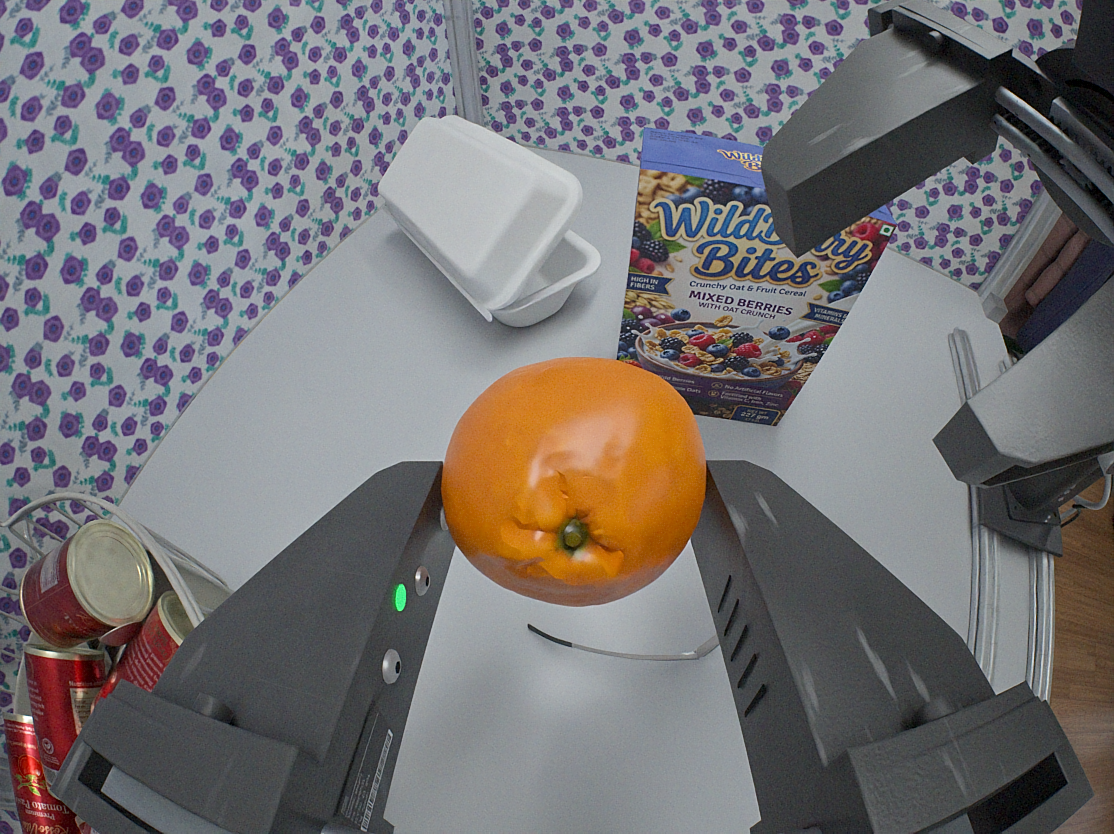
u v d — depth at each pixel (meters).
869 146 0.073
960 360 0.376
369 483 0.095
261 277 0.408
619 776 0.214
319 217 0.451
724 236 0.218
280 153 0.362
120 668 0.164
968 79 0.060
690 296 0.257
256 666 0.051
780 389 0.309
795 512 0.083
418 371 0.382
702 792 0.205
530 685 0.247
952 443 0.064
